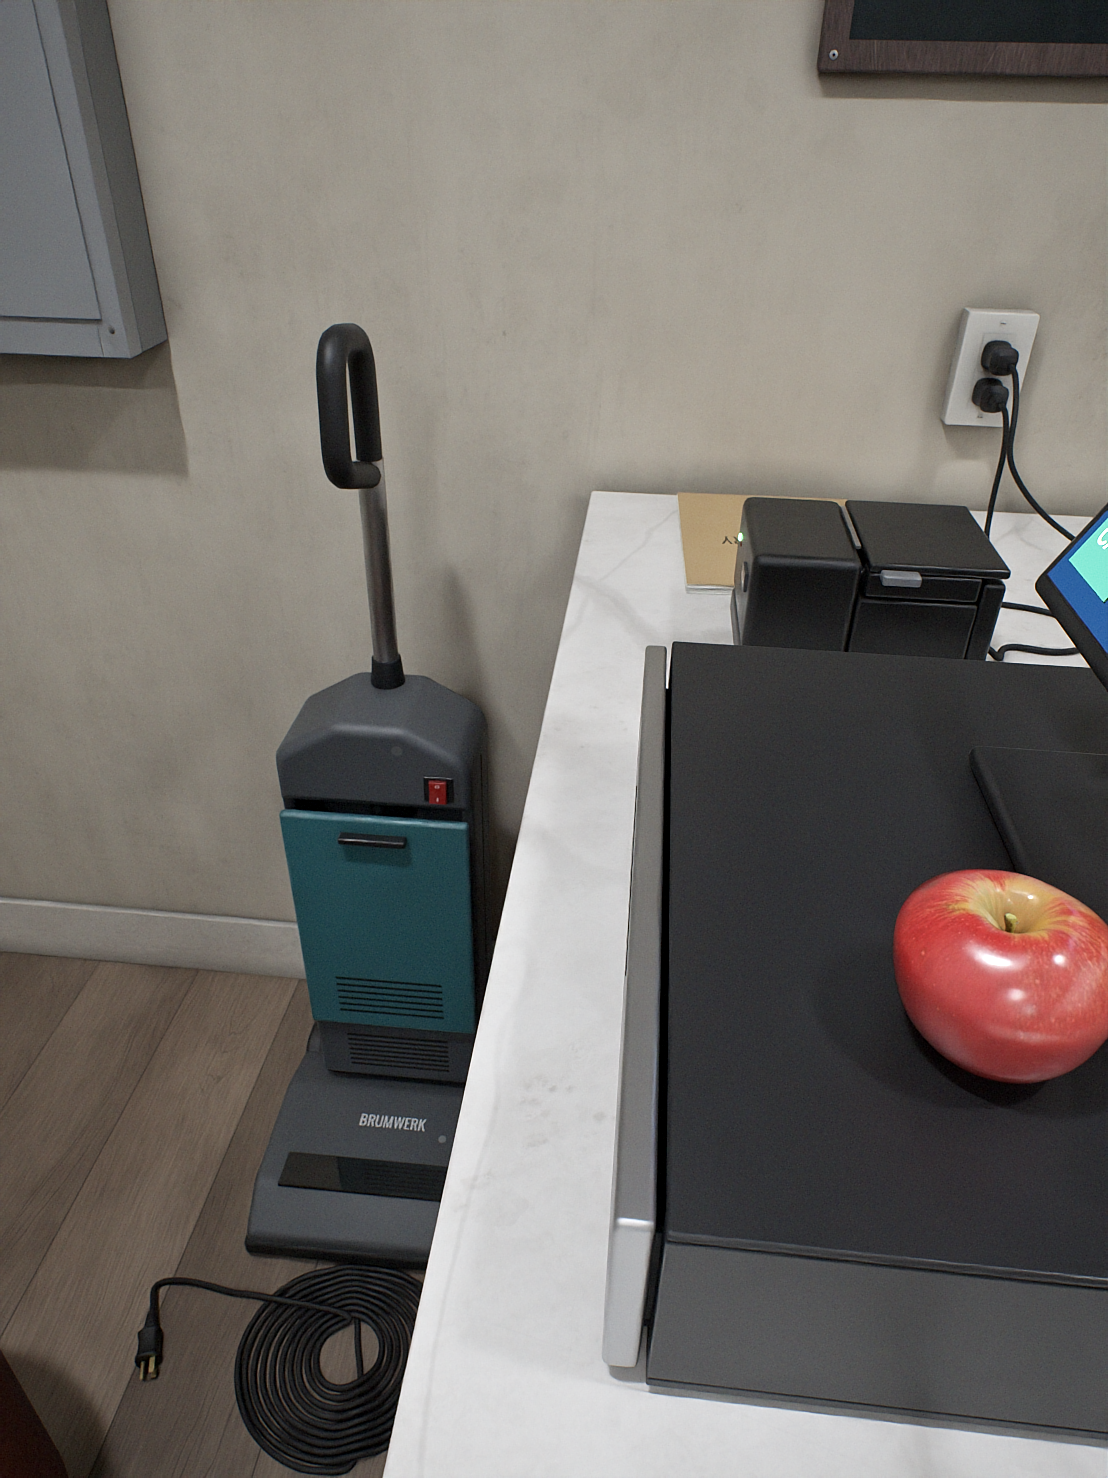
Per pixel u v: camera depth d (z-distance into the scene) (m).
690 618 0.922
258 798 1.542
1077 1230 0.322
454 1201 0.438
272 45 1.007
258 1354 1.221
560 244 1.078
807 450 1.170
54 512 1.313
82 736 1.511
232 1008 1.681
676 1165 0.339
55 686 1.466
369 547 1.084
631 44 0.976
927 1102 0.361
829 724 0.575
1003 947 0.340
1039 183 1.004
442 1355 0.385
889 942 0.429
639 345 1.126
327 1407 1.172
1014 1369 0.340
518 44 0.985
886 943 0.428
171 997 1.698
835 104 0.985
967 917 0.353
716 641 0.885
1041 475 1.158
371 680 1.182
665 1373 0.365
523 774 1.466
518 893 0.605
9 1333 1.242
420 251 1.096
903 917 0.373
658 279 1.087
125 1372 1.207
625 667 0.843
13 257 1.043
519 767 1.460
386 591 1.114
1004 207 1.018
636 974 0.414
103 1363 1.215
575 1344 0.389
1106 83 0.954
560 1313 0.399
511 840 1.536
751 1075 0.370
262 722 1.463
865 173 1.014
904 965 0.363
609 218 1.060
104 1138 1.471
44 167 0.994
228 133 1.053
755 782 0.526
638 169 1.033
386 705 1.144
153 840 1.612
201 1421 1.164
